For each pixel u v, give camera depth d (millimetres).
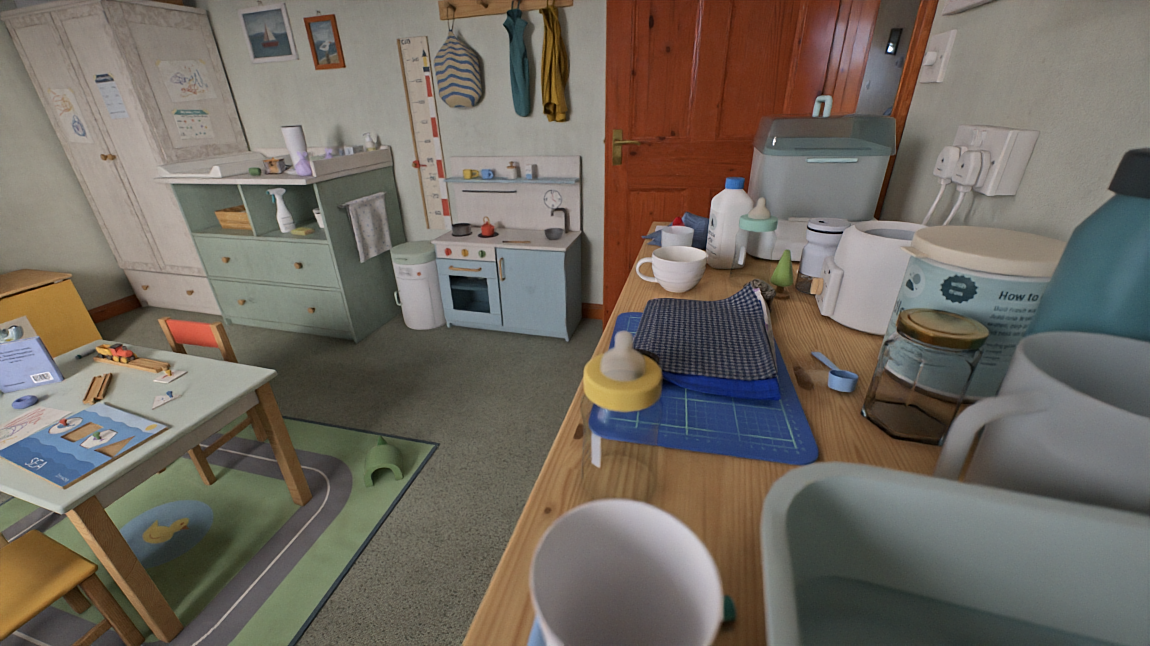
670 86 1850
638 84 1878
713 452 425
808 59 1678
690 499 378
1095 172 492
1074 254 332
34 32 2319
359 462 1641
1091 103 506
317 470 1612
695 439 439
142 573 1020
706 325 628
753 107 1803
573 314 2464
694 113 1858
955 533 238
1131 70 460
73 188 2722
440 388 2063
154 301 3037
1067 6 554
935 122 855
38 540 1046
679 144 1924
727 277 836
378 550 1314
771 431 445
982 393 465
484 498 1475
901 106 973
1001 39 679
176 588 1223
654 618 253
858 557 262
